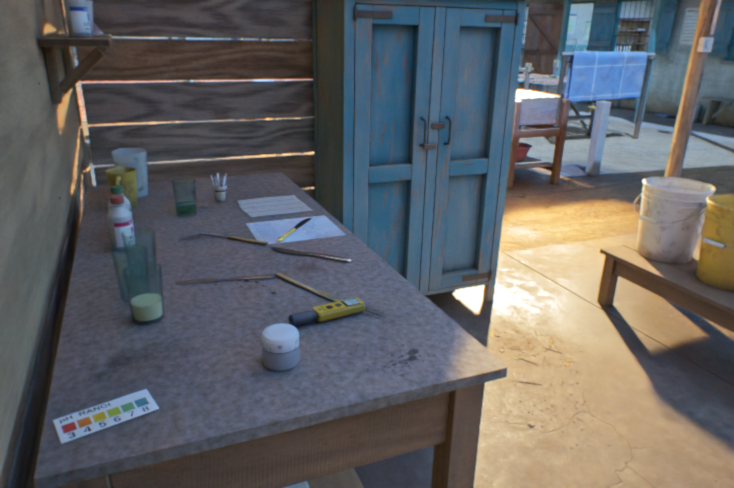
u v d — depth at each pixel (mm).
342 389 885
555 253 3679
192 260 1370
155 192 1936
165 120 2504
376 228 2633
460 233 2829
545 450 1922
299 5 2560
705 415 2118
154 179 2570
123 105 2420
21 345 855
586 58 7190
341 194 2482
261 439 871
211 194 1926
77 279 1254
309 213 1744
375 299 1187
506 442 1957
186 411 827
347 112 2344
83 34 1519
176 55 2435
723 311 2376
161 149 2539
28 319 926
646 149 7237
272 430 810
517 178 5625
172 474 830
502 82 2582
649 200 2734
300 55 2635
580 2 12074
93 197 1865
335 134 2484
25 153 1086
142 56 2386
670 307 2967
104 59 2336
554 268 3439
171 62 2436
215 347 995
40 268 1088
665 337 2667
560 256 3630
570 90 7263
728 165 6400
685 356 2510
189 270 1312
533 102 5084
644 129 8840
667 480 1802
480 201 2804
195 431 786
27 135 1131
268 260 1379
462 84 2556
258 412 828
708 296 2409
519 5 2485
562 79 7172
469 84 2569
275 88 2641
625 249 2927
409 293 1218
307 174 2843
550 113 5196
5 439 708
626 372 2381
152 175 2561
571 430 2023
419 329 1070
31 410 942
